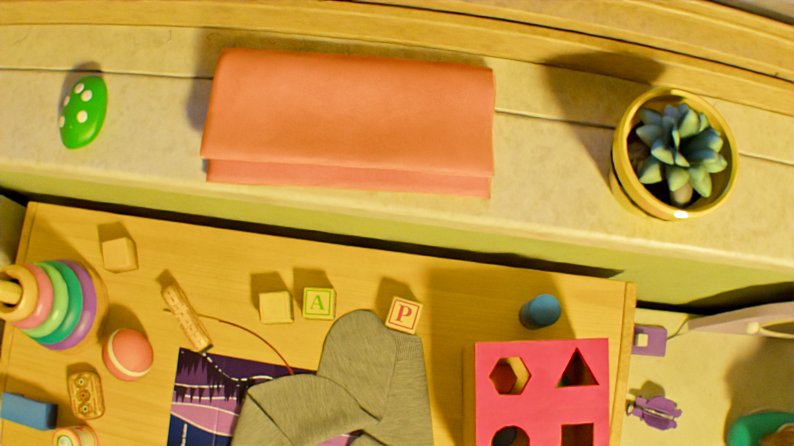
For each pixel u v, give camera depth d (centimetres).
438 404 74.5
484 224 37.1
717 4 31.5
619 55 36.1
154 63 39.0
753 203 37.0
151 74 39.1
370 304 77.0
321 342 76.1
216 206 75.7
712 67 35.7
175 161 37.6
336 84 36.3
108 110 38.4
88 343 74.5
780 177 37.4
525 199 37.0
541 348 64.2
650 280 85.1
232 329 76.4
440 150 35.1
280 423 73.8
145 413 74.1
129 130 38.1
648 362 97.8
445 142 35.3
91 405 72.3
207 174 36.7
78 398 72.4
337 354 75.6
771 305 74.1
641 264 75.7
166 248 78.5
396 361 75.4
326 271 77.9
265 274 77.8
